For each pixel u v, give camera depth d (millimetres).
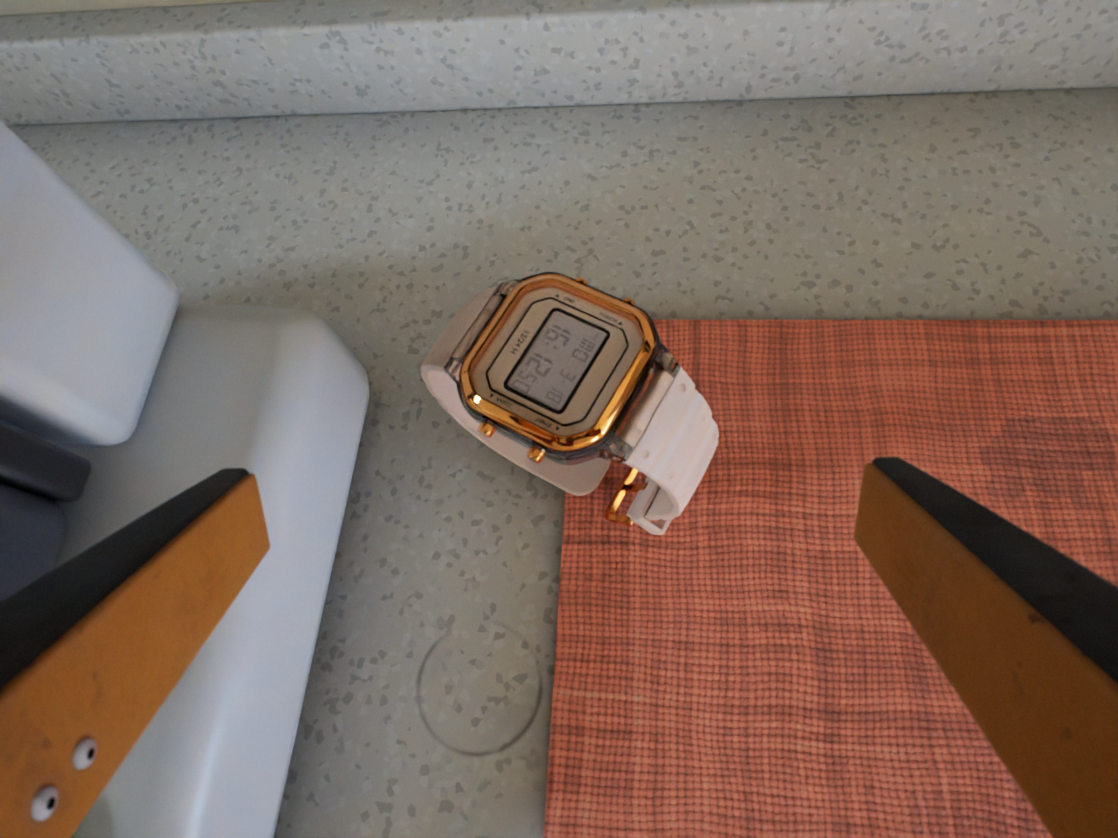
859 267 216
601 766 169
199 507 86
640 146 243
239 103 260
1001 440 188
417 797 173
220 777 139
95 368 146
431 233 238
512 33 226
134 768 134
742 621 178
